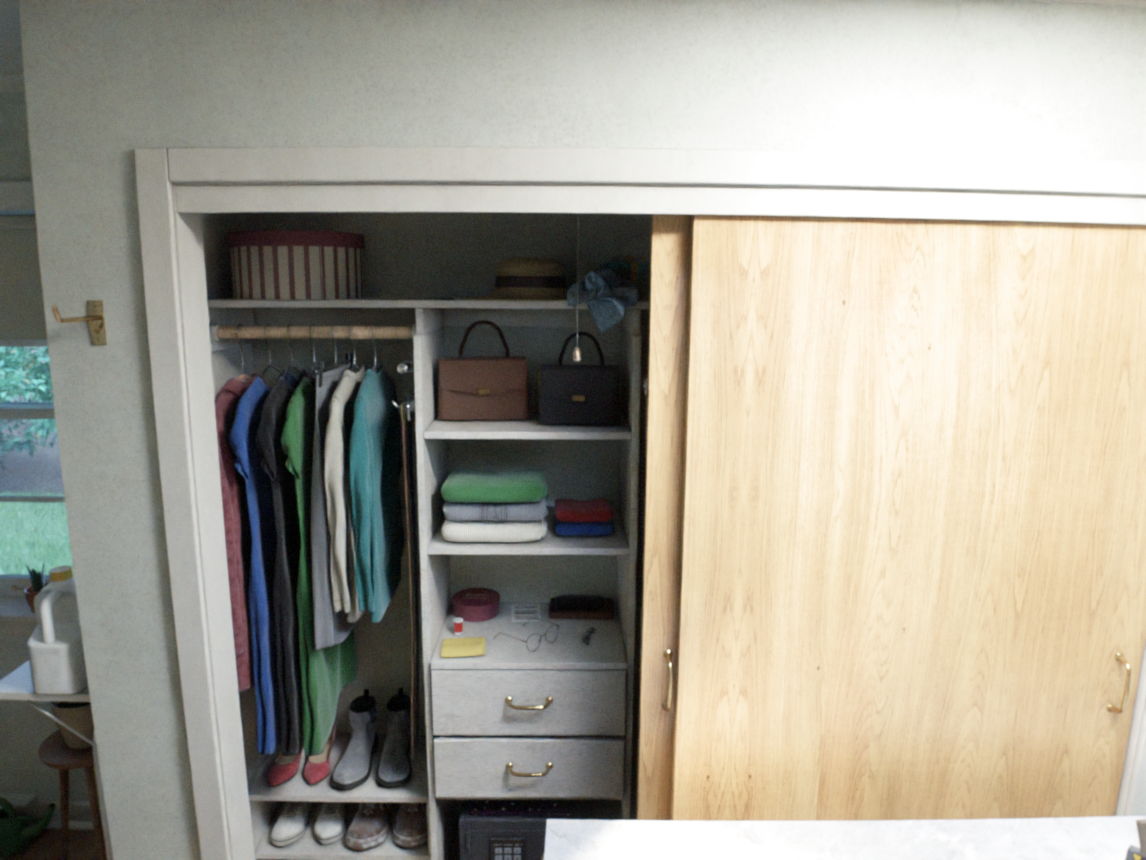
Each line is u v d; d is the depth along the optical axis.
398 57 1.470
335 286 2.031
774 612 1.701
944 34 1.477
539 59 1.475
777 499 1.655
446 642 2.204
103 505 1.617
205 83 1.472
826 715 1.747
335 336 2.031
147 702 1.699
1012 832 1.605
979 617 1.711
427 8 1.455
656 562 1.721
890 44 1.479
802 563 1.681
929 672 1.733
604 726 2.132
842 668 1.727
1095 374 1.618
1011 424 1.634
